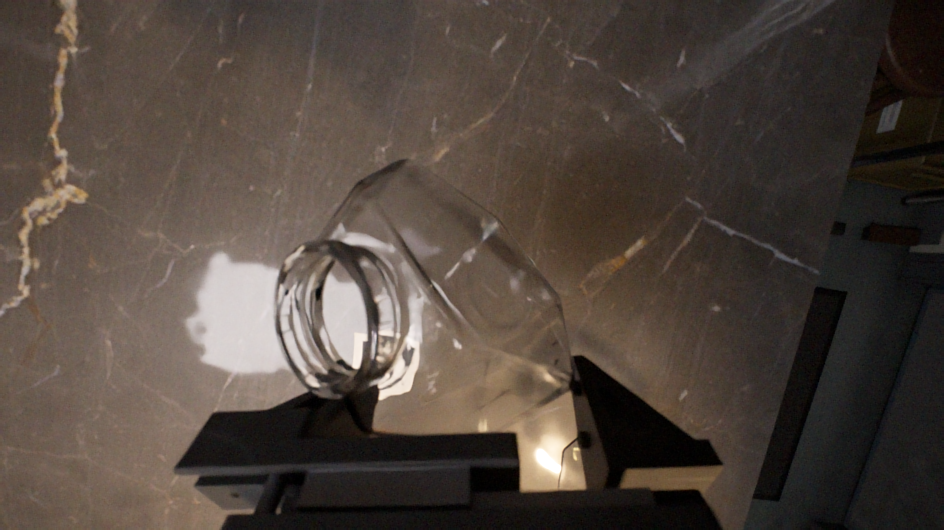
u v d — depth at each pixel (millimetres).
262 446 86
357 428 121
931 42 649
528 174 310
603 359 340
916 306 1218
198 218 303
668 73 303
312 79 290
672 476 99
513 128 304
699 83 305
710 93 307
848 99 313
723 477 366
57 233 299
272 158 298
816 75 309
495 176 309
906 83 663
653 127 309
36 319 309
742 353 346
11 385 317
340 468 81
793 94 310
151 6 276
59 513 338
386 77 293
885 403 1271
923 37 647
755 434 360
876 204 1154
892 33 641
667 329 338
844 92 312
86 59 280
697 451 98
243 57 285
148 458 334
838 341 1223
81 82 282
